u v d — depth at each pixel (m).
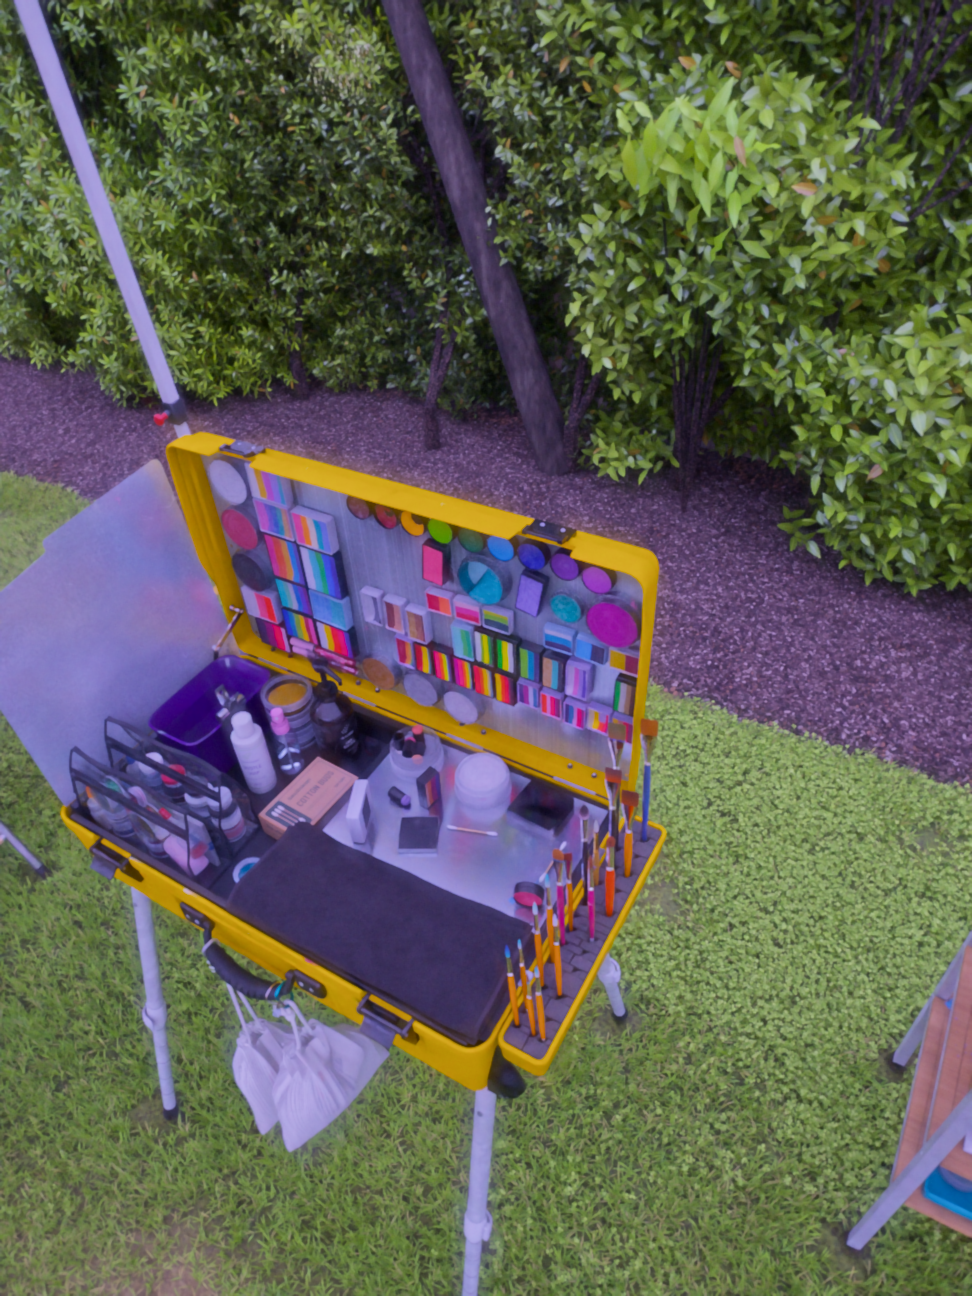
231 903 1.084
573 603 1.042
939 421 2.345
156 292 3.733
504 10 2.567
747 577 2.939
